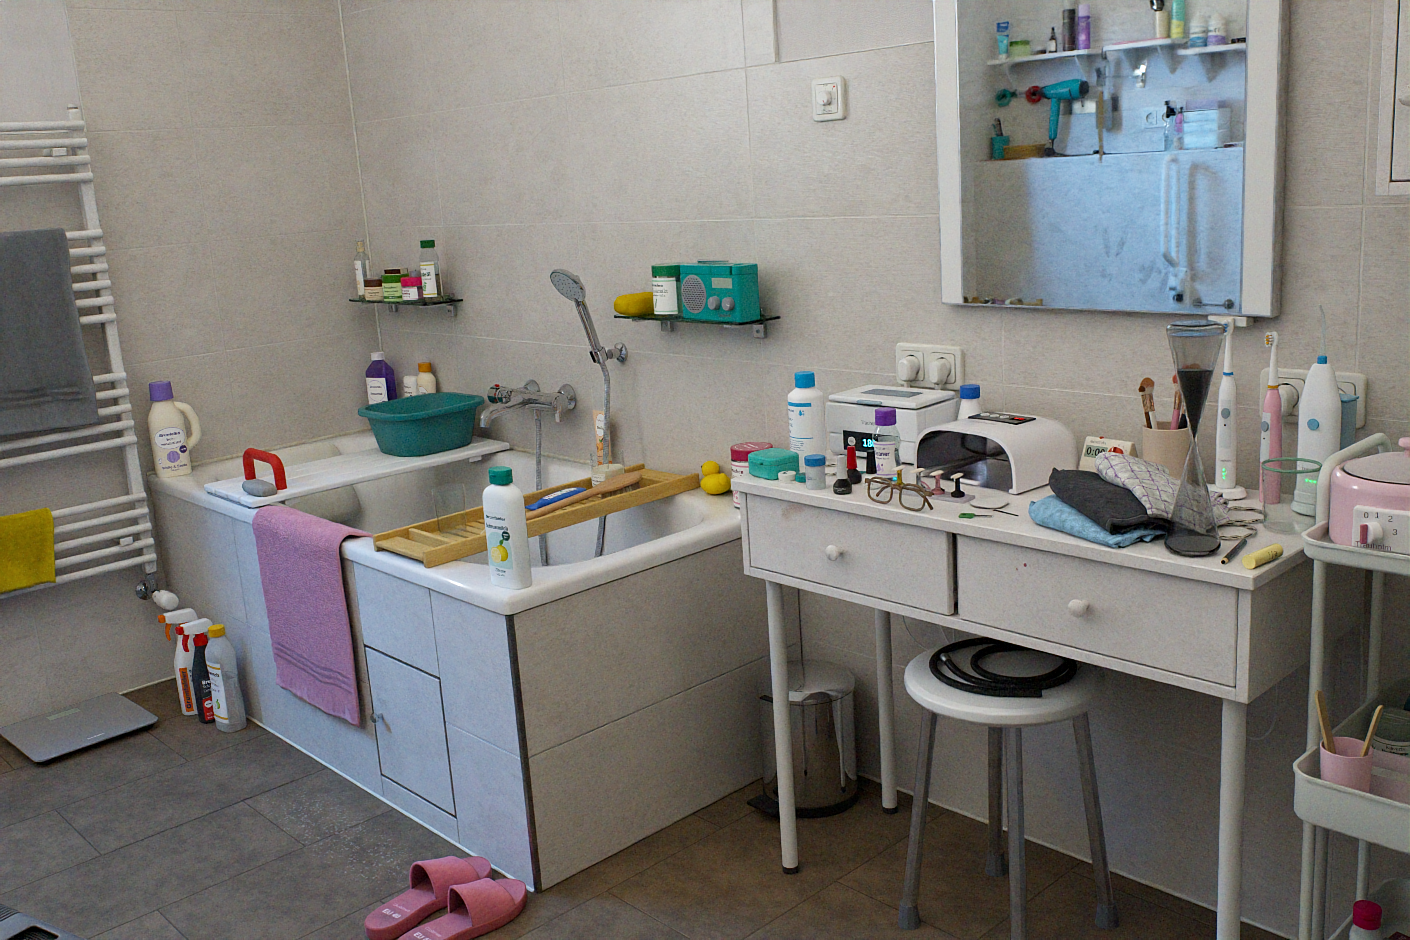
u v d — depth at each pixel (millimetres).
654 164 2859
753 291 2611
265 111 3584
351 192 3788
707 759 2654
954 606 2004
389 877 2481
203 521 3243
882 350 2490
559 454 3345
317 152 3702
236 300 3591
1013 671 2101
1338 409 1764
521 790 2355
